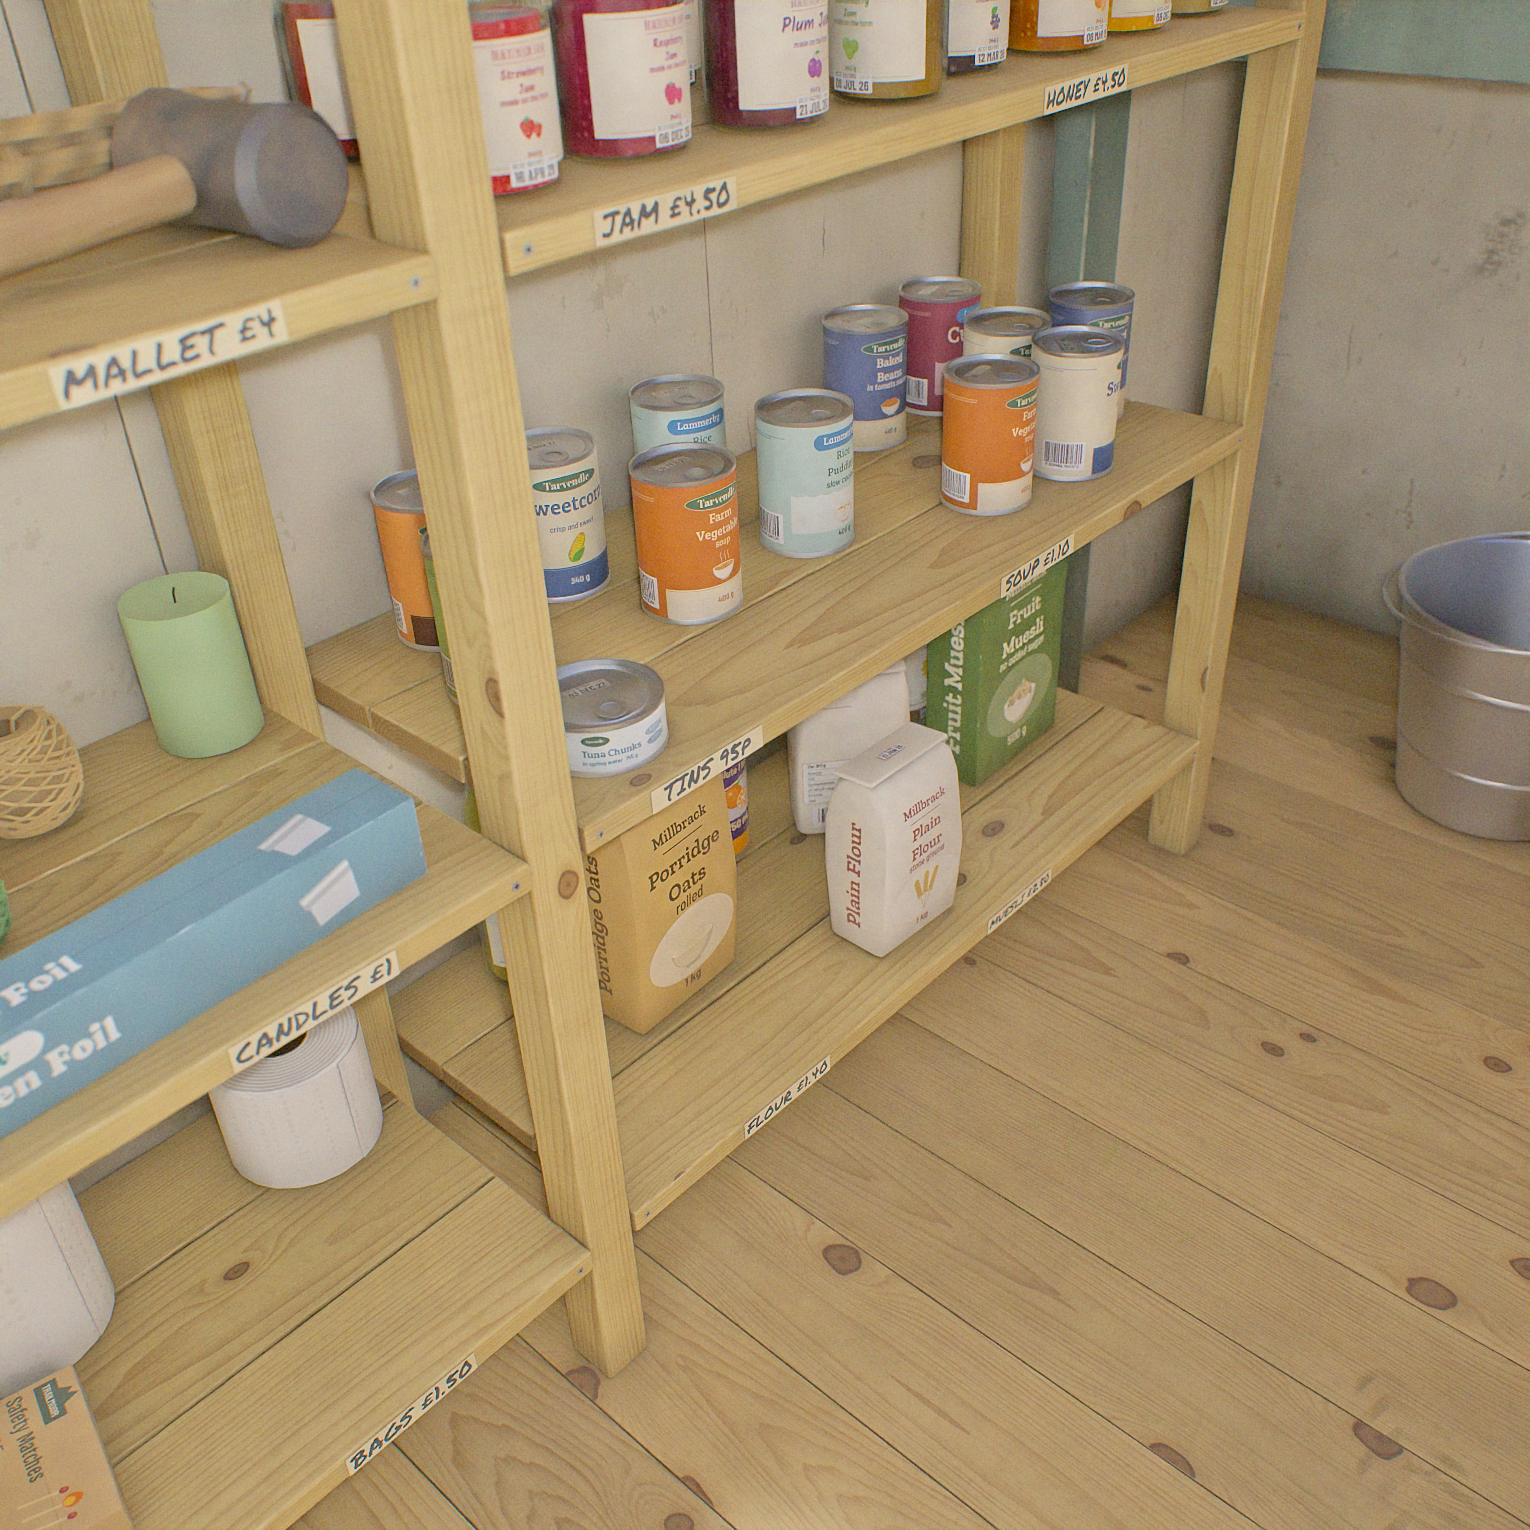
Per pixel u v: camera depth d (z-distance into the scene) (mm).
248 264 660
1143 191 1709
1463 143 1700
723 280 1263
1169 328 1869
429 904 823
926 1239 1223
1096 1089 1354
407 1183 1096
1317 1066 1366
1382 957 1485
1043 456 1267
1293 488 2027
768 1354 1140
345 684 1030
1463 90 1676
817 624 1074
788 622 1079
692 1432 1089
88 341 574
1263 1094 1340
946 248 1475
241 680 953
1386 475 1930
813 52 835
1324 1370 1110
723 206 780
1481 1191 1240
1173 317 1866
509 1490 1058
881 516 1225
